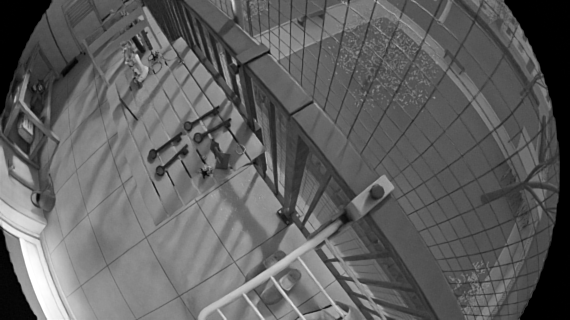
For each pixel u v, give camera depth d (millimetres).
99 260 1378
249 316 1303
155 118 827
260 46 542
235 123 812
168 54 924
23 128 1197
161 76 887
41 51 1347
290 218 1471
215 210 1497
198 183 754
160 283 1353
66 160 1619
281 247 1429
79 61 2015
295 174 774
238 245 1434
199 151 785
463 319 347
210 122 816
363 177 450
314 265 1394
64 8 1239
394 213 429
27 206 1192
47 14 995
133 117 833
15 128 1166
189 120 820
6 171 881
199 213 1491
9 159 978
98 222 1463
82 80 1898
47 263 1314
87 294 1283
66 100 1834
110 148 1638
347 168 456
